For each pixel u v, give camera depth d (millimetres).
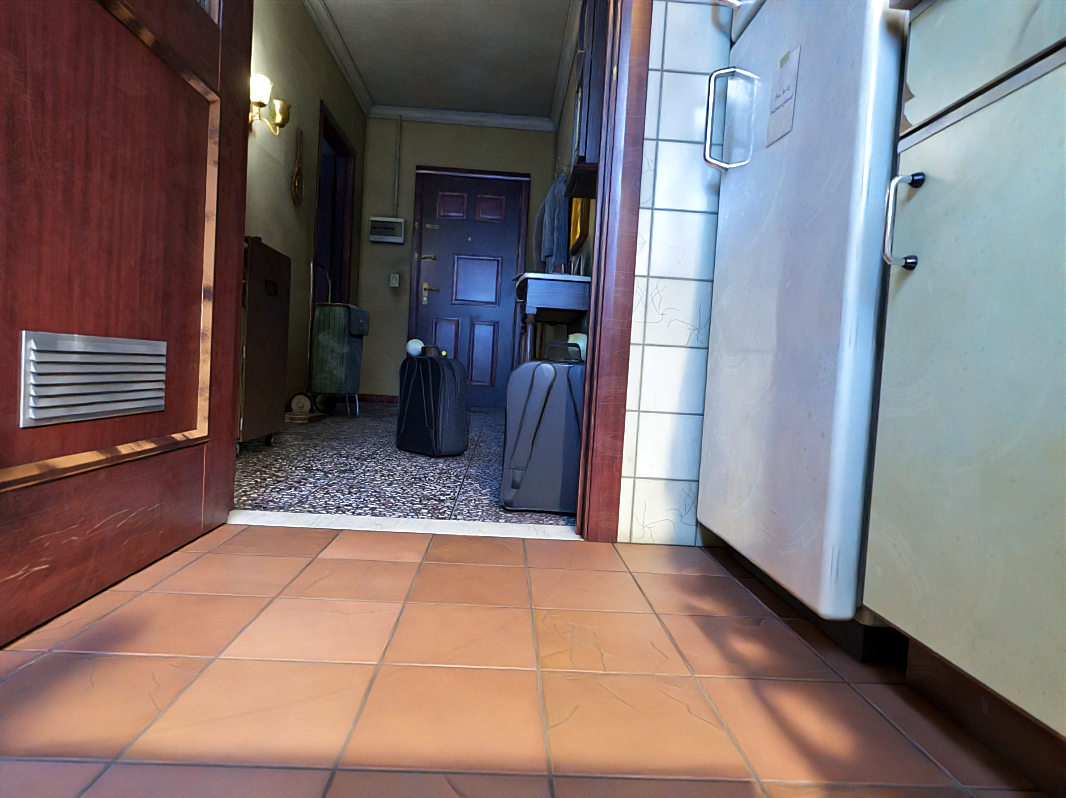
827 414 833
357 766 570
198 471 1200
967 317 630
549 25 3951
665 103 1344
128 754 568
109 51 886
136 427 1005
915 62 737
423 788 546
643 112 1338
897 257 750
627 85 1334
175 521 1124
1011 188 584
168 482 1093
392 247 5467
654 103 1343
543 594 1036
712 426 1282
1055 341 528
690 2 1339
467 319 5524
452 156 5454
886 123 791
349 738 613
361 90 5013
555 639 865
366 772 563
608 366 1359
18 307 748
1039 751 596
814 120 918
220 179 1220
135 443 1000
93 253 877
